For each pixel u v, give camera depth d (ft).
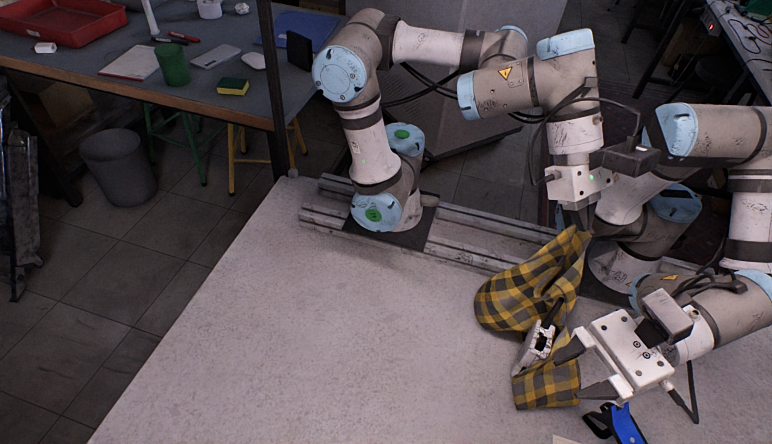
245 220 6.453
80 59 4.531
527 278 2.207
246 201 6.732
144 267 5.764
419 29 2.097
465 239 3.201
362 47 1.918
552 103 1.693
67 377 4.706
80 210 6.409
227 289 2.784
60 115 6.563
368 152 2.206
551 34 6.584
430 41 2.063
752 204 1.775
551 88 1.665
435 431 2.253
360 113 2.051
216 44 4.940
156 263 5.820
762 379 2.560
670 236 2.434
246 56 4.636
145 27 5.144
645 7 13.843
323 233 3.163
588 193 1.756
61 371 4.748
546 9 6.170
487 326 2.565
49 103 6.346
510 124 7.608
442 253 2.941
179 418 2.228
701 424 2.356
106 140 6.378
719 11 6.477
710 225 6.925
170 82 4.224
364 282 2.881
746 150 1.693
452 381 2.444
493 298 2.404
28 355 4.851
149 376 2.369
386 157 2.274
